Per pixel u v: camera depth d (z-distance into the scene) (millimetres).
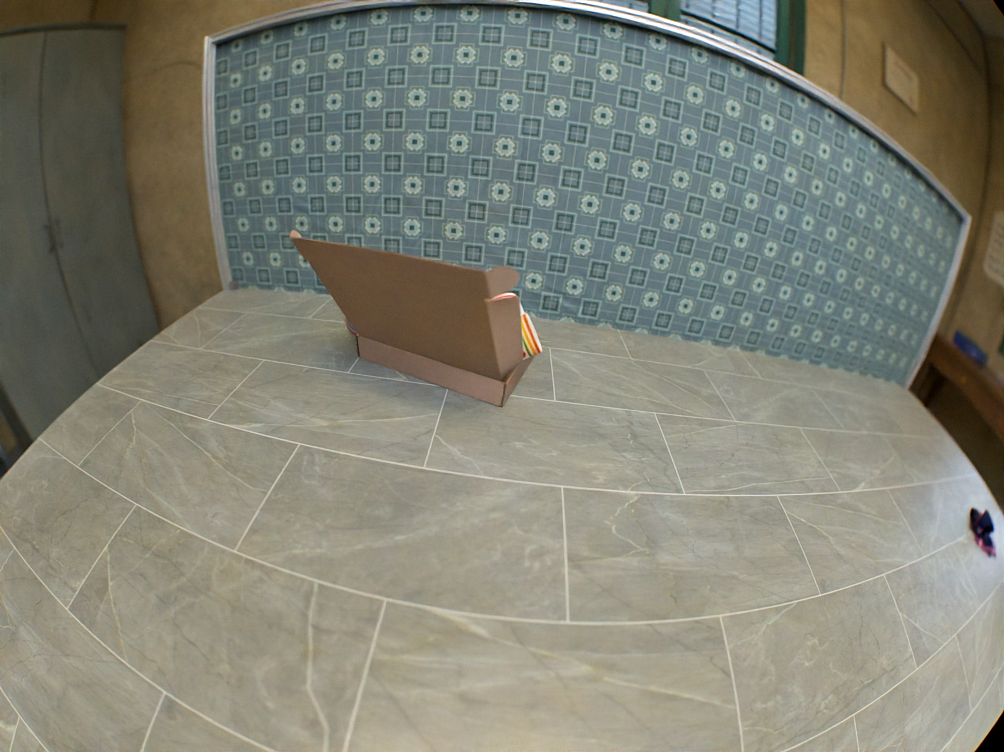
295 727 148
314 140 549
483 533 305
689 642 213
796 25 590
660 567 276
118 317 1185
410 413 433
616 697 183
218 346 519
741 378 565
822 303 572
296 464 347
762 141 447
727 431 440
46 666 85
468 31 434
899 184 385
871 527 273
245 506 294
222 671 166
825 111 376
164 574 214
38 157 554
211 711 137
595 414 457
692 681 184
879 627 162
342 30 438
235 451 348
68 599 149
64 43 405
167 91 903
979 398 587
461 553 287
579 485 358
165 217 1207
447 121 520
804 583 237
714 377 559
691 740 143
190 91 917
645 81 441
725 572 264
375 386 471
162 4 666
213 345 520
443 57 461
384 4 407
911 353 568
